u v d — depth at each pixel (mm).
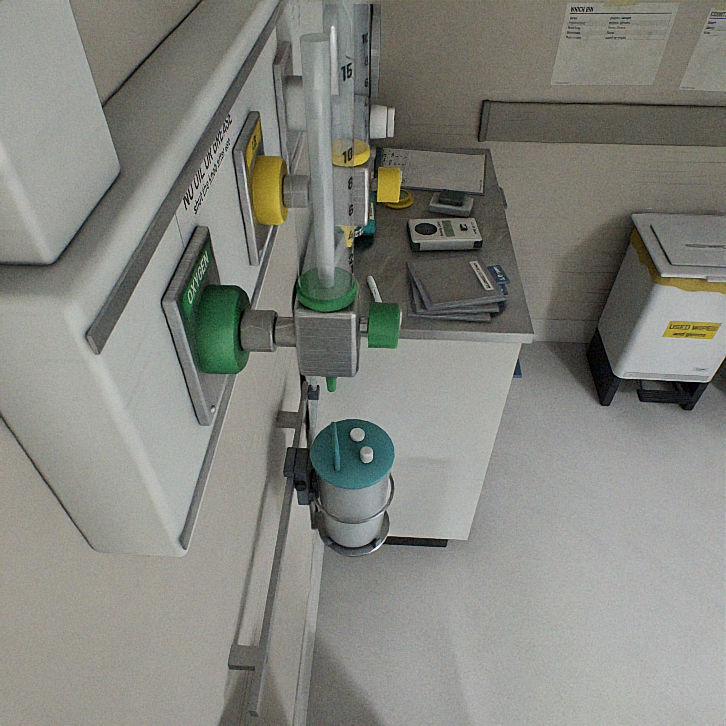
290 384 1105
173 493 317
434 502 1533
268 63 518
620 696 1461
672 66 1653
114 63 355
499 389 1207
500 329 1098
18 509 277
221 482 639
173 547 337
